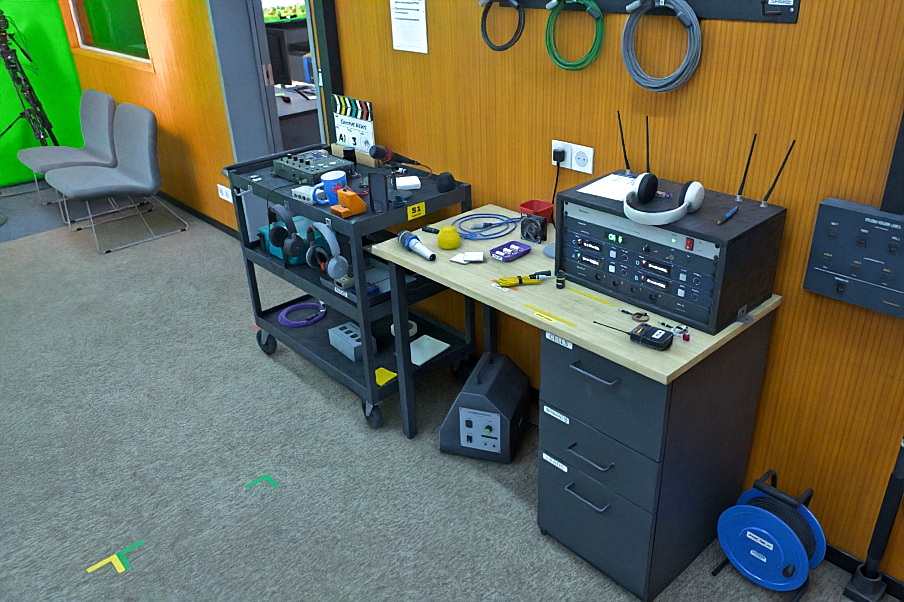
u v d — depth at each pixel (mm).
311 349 3044
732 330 1835
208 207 4928
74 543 2366
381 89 3051
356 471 2628
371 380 2674
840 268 1796
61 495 2577
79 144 6313
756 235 1791
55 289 4146
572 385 1945
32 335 3661
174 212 5248
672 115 2072
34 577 2244
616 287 2009
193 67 4365
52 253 4641
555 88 2357
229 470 2662
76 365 3379
